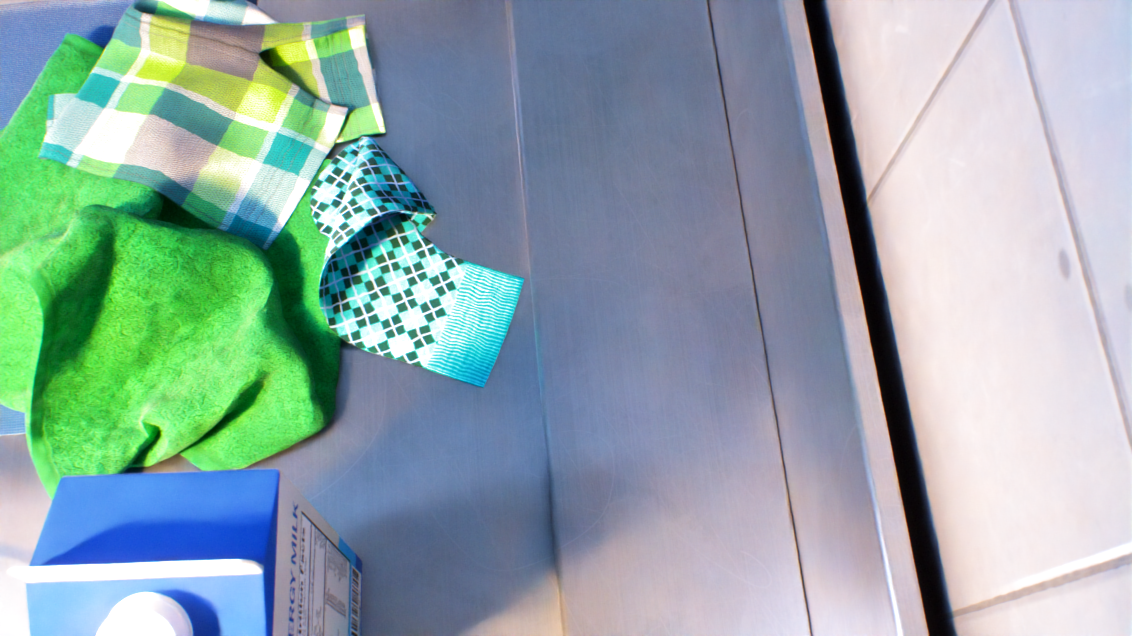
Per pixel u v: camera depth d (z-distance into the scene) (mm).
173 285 636
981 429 449
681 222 699
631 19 751
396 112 744
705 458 647
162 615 384
